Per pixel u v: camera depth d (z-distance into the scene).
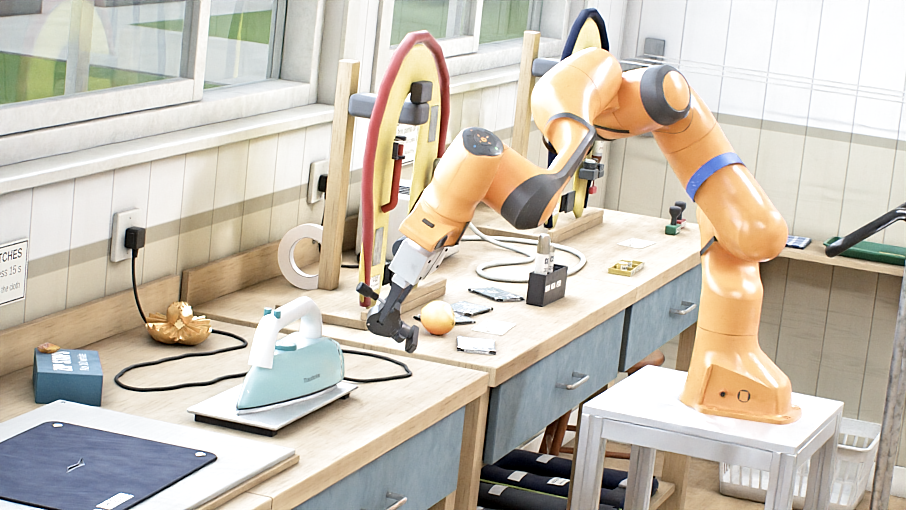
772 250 3.903
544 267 4.458
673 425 3.907
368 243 4.109
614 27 6.596
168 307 3.840
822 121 6.538
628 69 6.716
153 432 3.221
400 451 3.546
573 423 6.865
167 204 4.006
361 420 3.484
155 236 3.981
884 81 6.459
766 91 6.582
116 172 3.801
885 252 6.457
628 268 4.917
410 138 5.110
